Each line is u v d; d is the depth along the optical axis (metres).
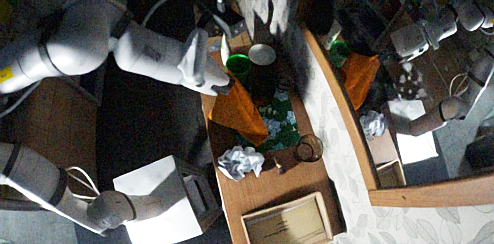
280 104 0.692
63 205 0.264
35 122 0.753
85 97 1.379
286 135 0.652
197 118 1.573
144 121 1.553
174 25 1.956
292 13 0.590
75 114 1.188
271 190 0.591
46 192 0.226
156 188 0.675
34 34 0.132
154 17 2.017
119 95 1.638
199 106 1.612
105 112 1.573
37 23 0.991
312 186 0.596
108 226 0.350
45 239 1.058
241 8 1.382
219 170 0.611
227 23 0.265
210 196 1.233
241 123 0.576
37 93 0.790
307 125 0.670
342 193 0.527
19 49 0.120
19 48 0.120
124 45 0.224
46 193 0.226
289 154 0.633
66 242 1.097
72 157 1.061
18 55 0.121
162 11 2.054
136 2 2.153
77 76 1.246
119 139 1.489
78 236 1.142
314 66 0.552
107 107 1.592
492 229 0.088
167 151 1.469
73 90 1.193
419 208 0.236
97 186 1.270
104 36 0.176
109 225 0.350
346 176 0.493
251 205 0.574
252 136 0.639
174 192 0.674
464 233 0.134
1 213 1.014
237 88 0.512
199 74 0.281
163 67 0.276
